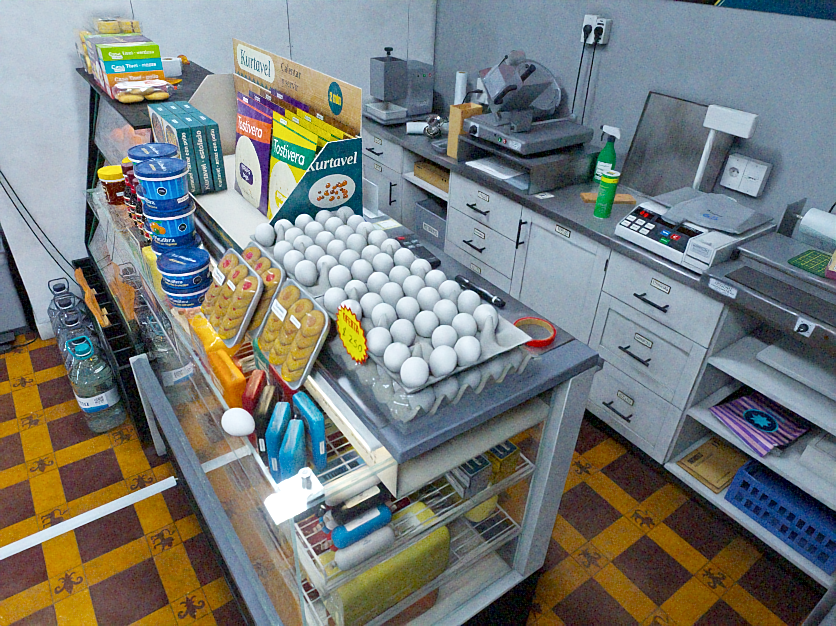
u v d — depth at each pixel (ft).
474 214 9.098
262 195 4.986
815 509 6.880
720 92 7.256
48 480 7.219
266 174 4.887
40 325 9.474
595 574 6.486
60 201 8.830
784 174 6.928
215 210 5.109
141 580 6.178
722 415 6.684
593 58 8.409
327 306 3.329
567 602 6.194
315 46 10.025
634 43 8.002
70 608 5.885
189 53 8.925
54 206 8.814
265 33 9.445
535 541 4.454
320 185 4.277
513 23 9.644
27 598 5.949
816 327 5.222
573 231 7.540
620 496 7.429
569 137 8.347
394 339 3.083
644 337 7.097
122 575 6.214
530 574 4.737
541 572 6.479
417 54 11.286
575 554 6.689
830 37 6.157
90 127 8.399
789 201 6.971
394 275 3.560
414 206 11.018
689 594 6.331
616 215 7.621
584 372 3.596
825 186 6.610
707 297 6.259
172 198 3.915
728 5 6.868
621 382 7.622
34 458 7.501
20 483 7.159
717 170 7.436
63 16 7.797
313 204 4.318
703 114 7.479
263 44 9.508
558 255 7.918
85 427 8.006
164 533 6.670
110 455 7.607
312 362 3.275
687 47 7.426
